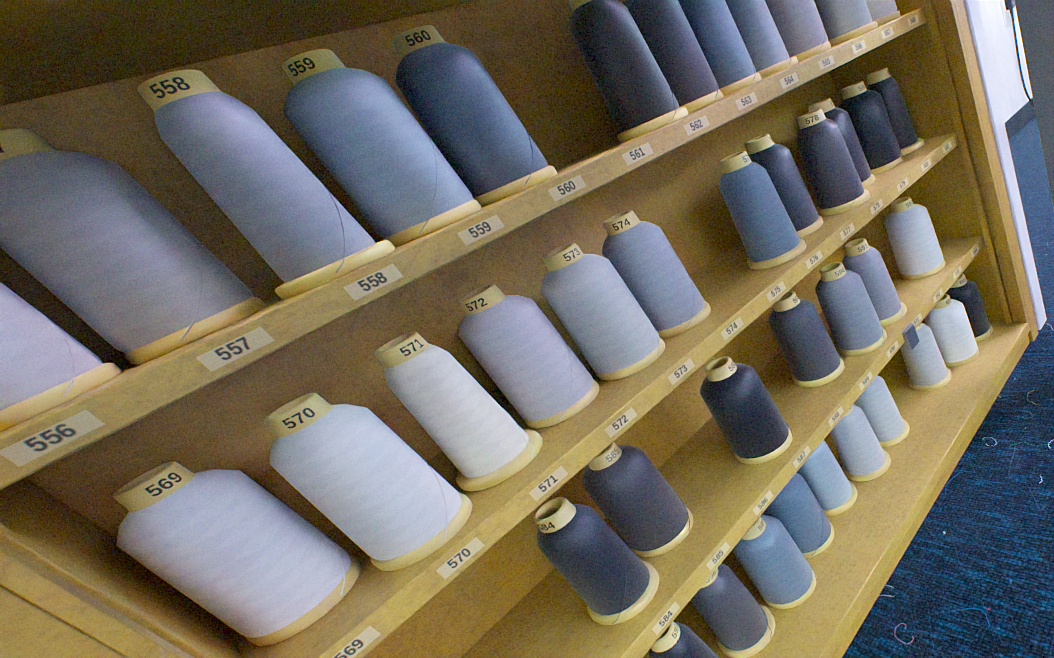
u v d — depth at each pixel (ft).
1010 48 6.462
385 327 1.444
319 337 1.349
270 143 0.943
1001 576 1.951
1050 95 2.136
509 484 1.244
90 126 1.084
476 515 1.181
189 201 1.184
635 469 1.562
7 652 0.658
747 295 1.719
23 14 0.779
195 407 1.203
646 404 1.421
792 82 1.756
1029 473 2.288
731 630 1.827
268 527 1.022
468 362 1.590
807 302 2.070
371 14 1.326
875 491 2.313
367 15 1.322
